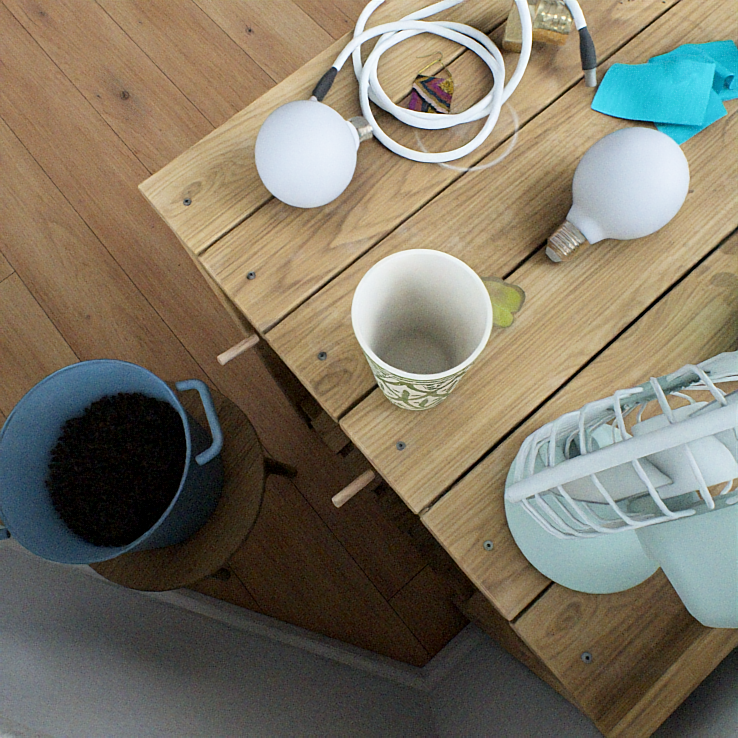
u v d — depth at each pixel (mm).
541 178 509
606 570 394
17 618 715
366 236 503
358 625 1175
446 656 1062
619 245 486
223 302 689
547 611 410
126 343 1380
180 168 534
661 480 261
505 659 841
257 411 1314
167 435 752
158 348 1372
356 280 492
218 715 603
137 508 747
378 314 403
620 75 523
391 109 522
